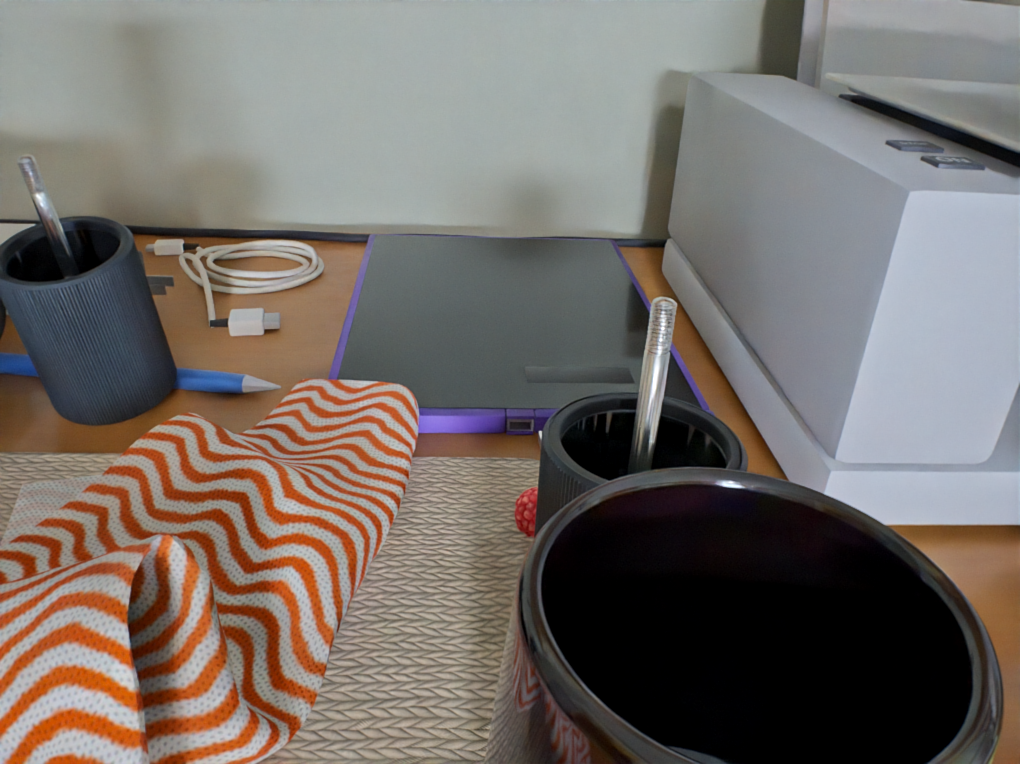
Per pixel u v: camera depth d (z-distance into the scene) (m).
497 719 0.133
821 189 0.282
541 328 0.415
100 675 0.163
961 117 0.278
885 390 0.259
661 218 0.587
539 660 0.114
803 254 0.297
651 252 0.563
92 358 0.308
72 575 0.183
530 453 0.328
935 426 0.266
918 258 0.237
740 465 0.193
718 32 0.529
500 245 0.530
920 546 0.286
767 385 0.332
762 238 0.337
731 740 0.190
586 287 0.470
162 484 0.268
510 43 0.526
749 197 0.354
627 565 0.162
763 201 0.337
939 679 0.128
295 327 0.425
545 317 0.428
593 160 0.565
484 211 0.578
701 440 0.216
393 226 0.580
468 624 0.238
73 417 0.328
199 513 0.259
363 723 0.206
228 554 0.247
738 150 0.369
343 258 0.523
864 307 0.251
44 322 0.294
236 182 0.560
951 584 0.130
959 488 0.279
